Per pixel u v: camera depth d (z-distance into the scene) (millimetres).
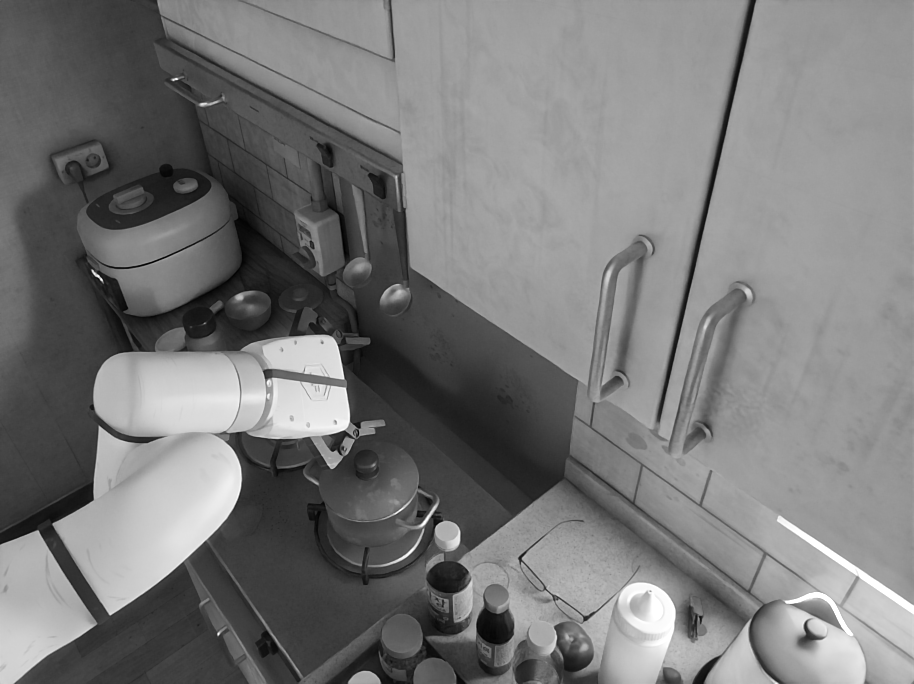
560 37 486
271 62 886
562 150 529
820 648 819
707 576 1097
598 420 1164
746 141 412
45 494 2317
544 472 1364
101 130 1889
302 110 876
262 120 926
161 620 2072
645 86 450
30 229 1898
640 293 529
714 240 458
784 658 816
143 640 2030
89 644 2035
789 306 436
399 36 623
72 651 2024
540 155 550
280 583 1229
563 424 1245
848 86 357
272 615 1186
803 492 489
